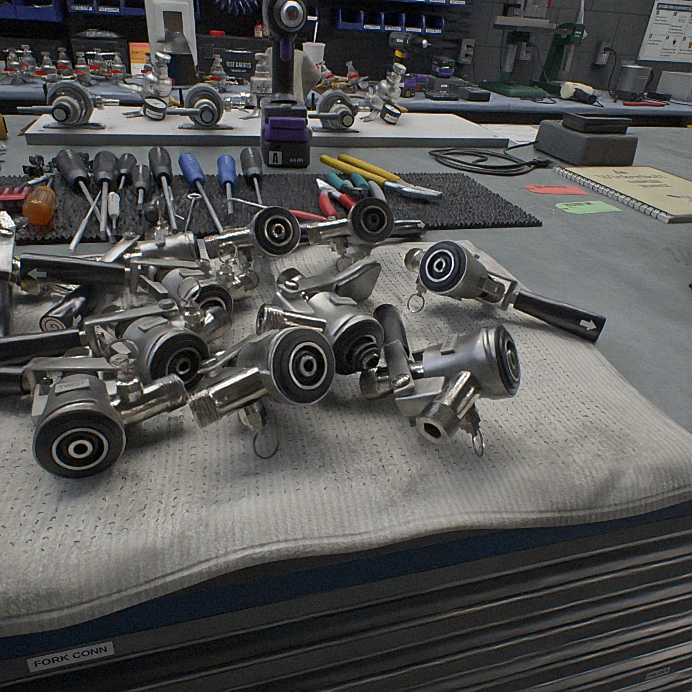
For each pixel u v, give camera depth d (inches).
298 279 16.14
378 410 14.45
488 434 13.89
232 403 11.82
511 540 15.92
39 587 9.69
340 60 110.15
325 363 12.33
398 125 46.70
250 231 19.11
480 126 48.91
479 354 12.33
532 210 30.83
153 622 13.51
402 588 16.30
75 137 36.56
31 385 13.37
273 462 12.58
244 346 13.22
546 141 43.56
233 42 96.23
